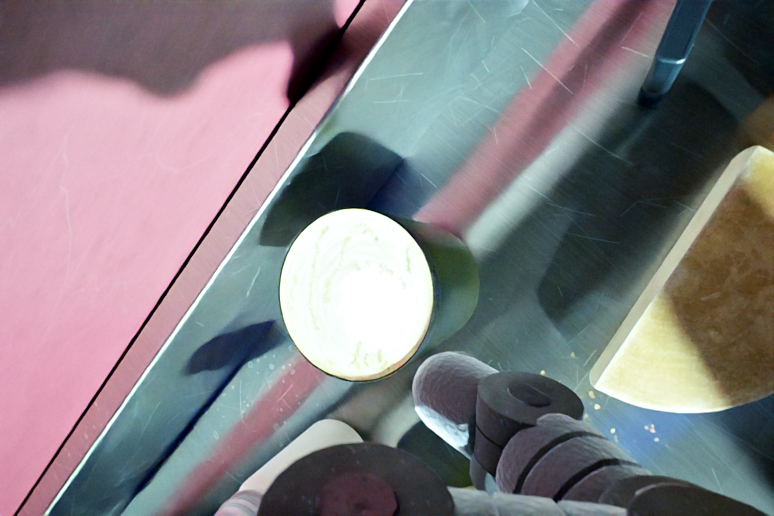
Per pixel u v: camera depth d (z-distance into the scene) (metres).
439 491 0.052
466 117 0.276
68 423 0.280
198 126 0.185
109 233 0.192
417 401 0.119
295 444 0.278
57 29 0.125
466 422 0.104
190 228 0.228
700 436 0.227
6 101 0.129
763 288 0.193
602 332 0.246
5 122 0.133
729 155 0.221
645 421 0.237
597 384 0.222
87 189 0.169
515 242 0.265
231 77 0.179
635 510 0.051
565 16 0.252
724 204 0.198
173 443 0.375
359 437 0.301
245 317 0.296
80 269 0.195
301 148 0.210
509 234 0.266
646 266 0.237
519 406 0.096
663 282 0.210
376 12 0.192
